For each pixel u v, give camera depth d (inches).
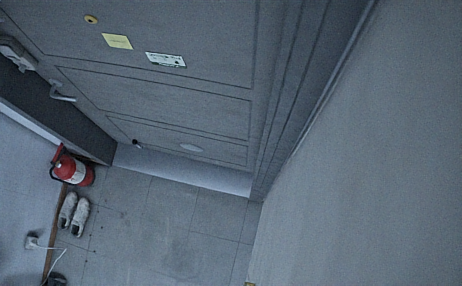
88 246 82.03
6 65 39.97
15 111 47.79
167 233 82.86
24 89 45.58
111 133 79.24
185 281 80.07
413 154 6.79
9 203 61.22
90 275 80.25
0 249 58.95
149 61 37.15
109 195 85.12
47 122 54.06
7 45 36.10
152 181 85.89
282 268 22.62
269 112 25.78
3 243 59.97
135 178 86.10
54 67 44.45
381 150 8.96
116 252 81.73
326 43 15.44
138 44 33.66
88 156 78.27
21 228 66.58
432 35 6.56
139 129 68.94
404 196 6.80
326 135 18.02
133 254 81.63
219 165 86.55
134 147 79.96
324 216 14.20
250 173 86.00
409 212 6.36
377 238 7.75
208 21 27.36
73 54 38.94
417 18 7.54
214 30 28.54
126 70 40.88
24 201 66.82
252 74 34.94
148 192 85.25
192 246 82.09
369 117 10.72
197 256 81.51
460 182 4.68
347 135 13.32
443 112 5.70
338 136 14.98
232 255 81.51
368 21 12.80
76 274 80.25
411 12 8.00
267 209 56.51
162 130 65.49
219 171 86.20
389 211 7.44
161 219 83.67
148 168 86.55
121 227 83.22
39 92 49.75
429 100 6.40
